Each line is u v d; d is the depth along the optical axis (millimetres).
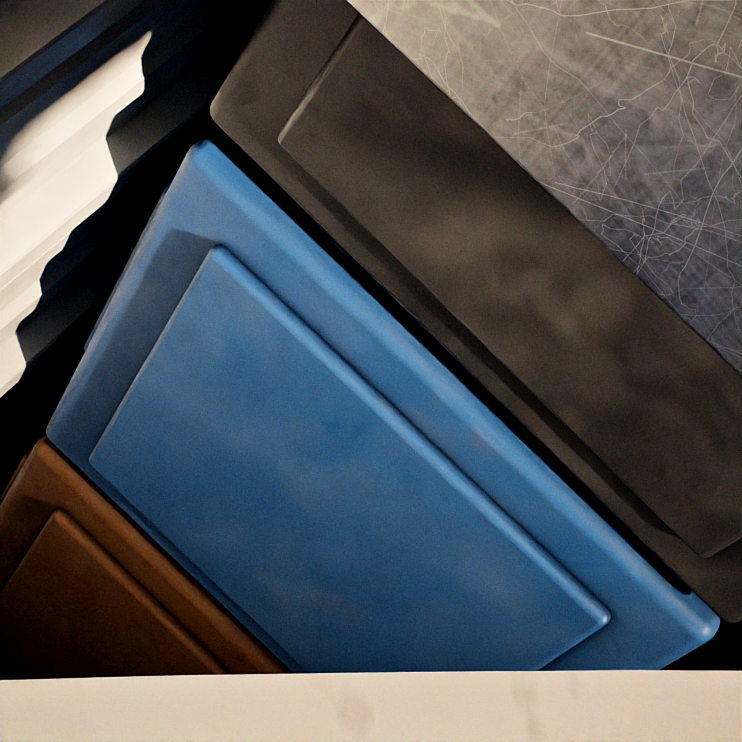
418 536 1061
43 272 1204
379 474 1045
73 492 1334
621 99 379
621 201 397
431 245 889
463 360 947
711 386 828
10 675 1681
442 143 838
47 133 949
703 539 900
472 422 979
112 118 1039
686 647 985
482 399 982
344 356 1012
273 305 1011
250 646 1327
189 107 1099
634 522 943
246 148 949
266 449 1106
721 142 369
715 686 119
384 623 1149
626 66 372
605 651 1034
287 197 997
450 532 1037
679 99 369
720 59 356
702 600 951
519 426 985
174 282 1073
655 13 359
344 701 117
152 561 1329
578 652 1052
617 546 974
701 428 850
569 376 886
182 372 1111
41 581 1447
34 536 1427
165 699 117
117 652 1442
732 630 2032
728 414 833
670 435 867
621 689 119
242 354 1056
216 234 1015
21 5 756
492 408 982
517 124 402
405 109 839
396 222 894
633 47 368
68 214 1040
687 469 875
